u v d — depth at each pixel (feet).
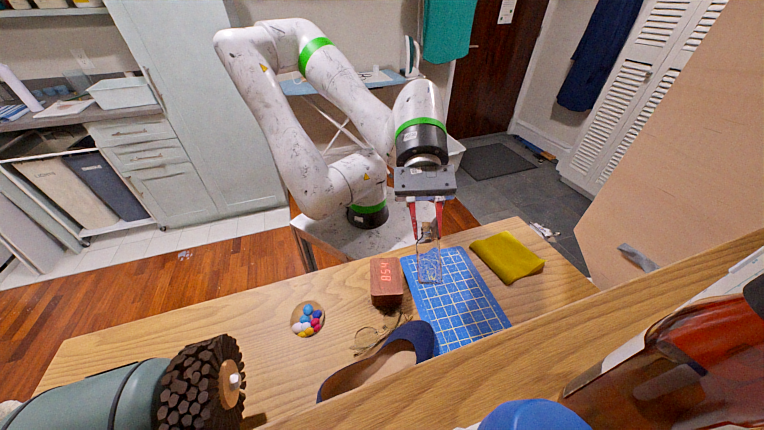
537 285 2.011
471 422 0.518
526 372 0.583
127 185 5.660
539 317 0.680
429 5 6.176
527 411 0.208
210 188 6.103
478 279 2.047
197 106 5.040
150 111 4.776
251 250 6.078
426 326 1.681
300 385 1.525
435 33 6.550
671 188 1.533
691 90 1.371
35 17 4.914
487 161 8.972
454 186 1.454
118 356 1.659
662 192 1.576
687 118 1.407
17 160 4.809
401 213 3.129
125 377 1.028
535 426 0.199
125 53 5.605
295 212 7.091
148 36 4.231
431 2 6.145
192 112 5.075
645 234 1.706
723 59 1.250
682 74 1.389
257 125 5.581
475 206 7.180
